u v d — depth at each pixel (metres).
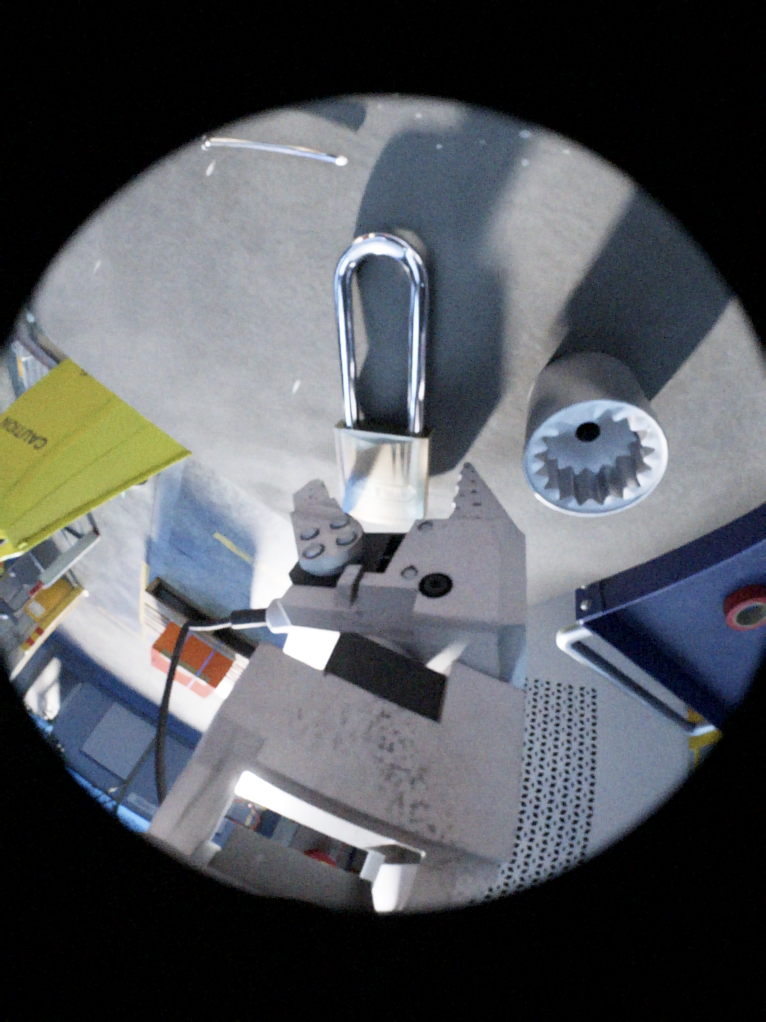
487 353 0.143
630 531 0.175
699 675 0.416
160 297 0.176
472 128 0.097
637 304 0.114
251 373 0.188
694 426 0.131
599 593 0.350
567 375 0.118
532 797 0.655
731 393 0.118
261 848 0.054
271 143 0.112
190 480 1.635
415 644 0.083
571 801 0.659
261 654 0.069
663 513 0.162
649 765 0.636
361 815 0.055
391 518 0.190
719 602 0.335
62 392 0.682
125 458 0.797
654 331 0.117
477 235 0.119
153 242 0.157
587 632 0.388
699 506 0.154
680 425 0.133
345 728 0.063
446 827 0.055
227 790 0.054
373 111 0.101
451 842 0.053
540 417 0.112
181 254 0.157
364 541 0.107
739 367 0.112
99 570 3.166
